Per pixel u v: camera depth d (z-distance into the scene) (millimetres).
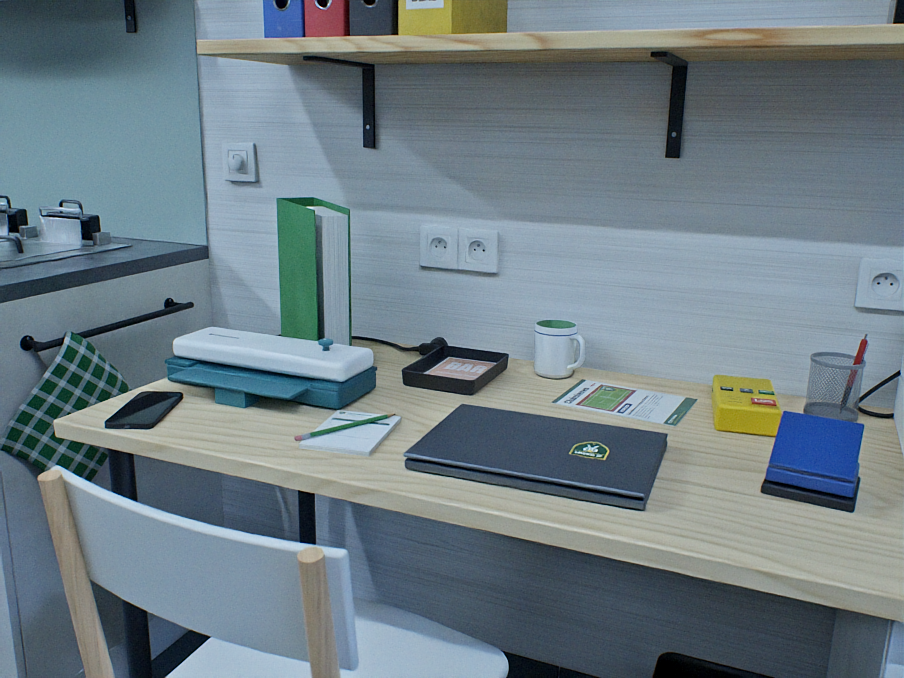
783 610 1552
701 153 1425
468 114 1573
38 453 1479
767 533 959
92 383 1516
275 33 1418
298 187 1758
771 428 1249
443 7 1295
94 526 885
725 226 1436
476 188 1601
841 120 1330
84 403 1509
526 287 1607
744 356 1474
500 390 1449
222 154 1815
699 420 1321
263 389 1317
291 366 1358
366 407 1351
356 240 1732
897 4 1123
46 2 1901
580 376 1537
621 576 1668
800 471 1044
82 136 1950
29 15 1929
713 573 905
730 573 897
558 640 1760
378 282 1734
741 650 1603
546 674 1779
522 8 1488
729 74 1379
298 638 795
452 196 1624
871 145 1321
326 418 1298
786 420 1102
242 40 1420
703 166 1428
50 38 1920
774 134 1373
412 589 1882
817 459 1039
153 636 1868
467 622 1842
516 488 1064
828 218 1370
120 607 1760
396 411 1335
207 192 1854
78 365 1491
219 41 1439
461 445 1131
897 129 1302
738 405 1259
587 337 1581
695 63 1396
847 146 1335
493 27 1443
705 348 1498
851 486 1009
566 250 1558
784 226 1399
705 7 1370
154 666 1851
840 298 1390
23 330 1458
